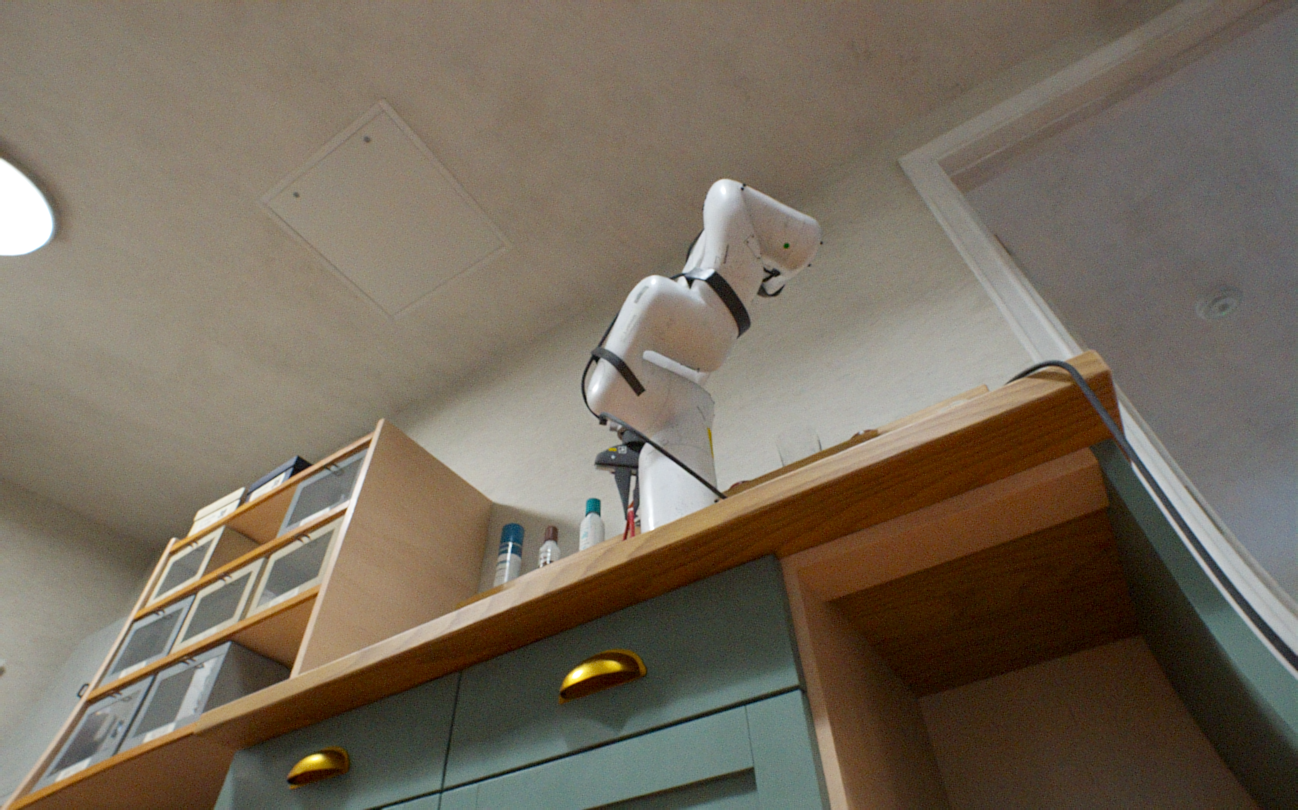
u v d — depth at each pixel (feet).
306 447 8.369
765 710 1.918
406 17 5.245
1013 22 5.384
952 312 4.378
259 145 5.871
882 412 4.197
